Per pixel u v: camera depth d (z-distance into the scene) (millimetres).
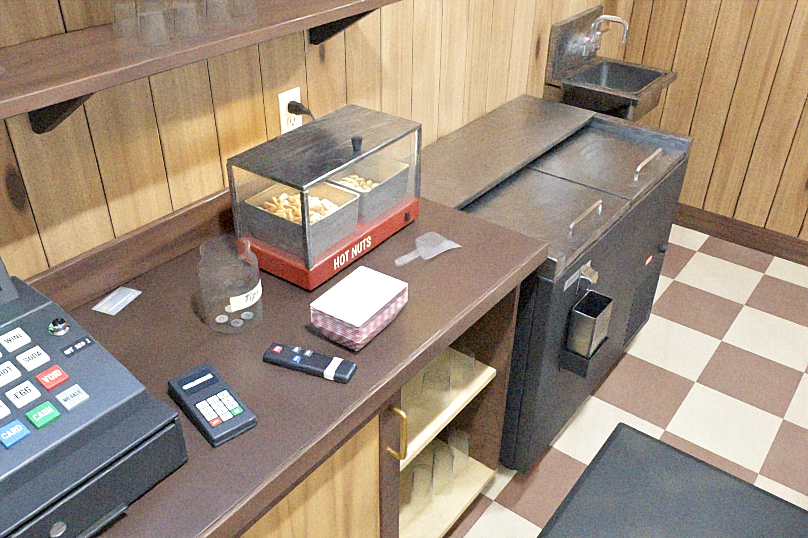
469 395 1828
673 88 3313
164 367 1287
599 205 1985
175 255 1585
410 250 1629
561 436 2391
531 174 2193
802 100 3008
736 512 2139
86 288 1430
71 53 1142
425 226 1720
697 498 2180
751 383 2621
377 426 1380
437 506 1991
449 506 1991
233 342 1348
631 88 2969
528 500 2172
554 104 2595
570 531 2075
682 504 2160
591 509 2140
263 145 1498
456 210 1789
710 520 2114
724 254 3361
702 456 2327
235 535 1111
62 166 1325
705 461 2310
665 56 3273
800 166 3124
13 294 1129
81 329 1100
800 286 3150
